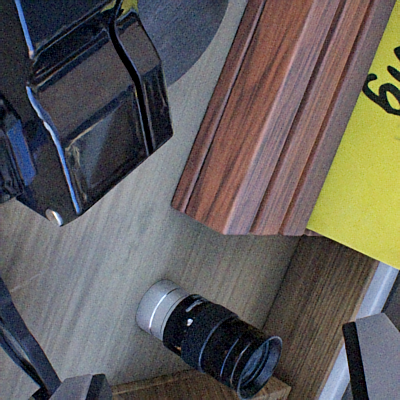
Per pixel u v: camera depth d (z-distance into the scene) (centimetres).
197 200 45.5
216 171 45.0
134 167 26.2
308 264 61.1
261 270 58.8
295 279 61.6
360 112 51.5
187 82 43.3
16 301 39.6
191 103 44.3
